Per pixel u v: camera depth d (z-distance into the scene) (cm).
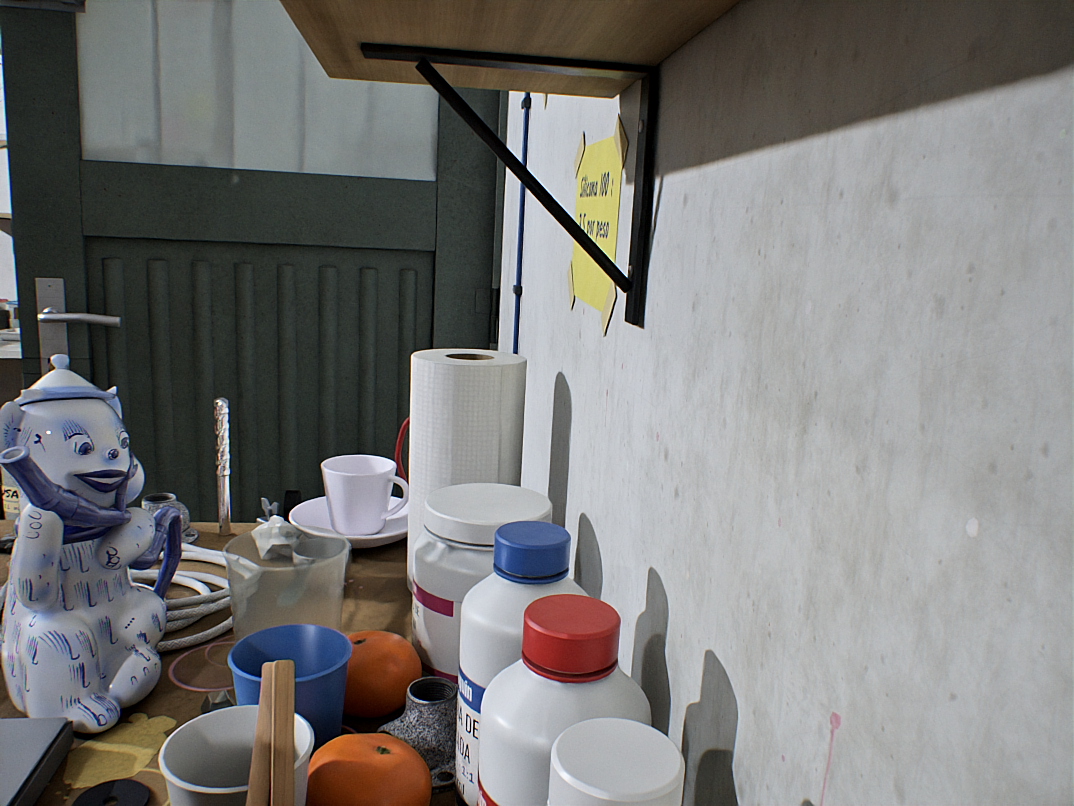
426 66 43.1
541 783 31.4
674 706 39.3
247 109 134.9
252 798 34.8
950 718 18.7
